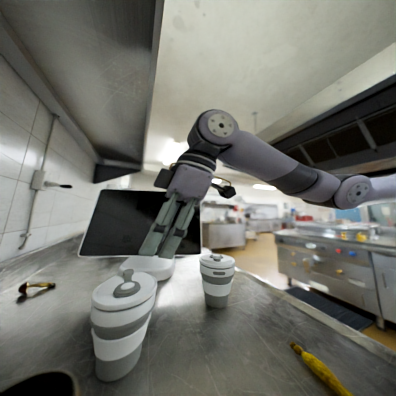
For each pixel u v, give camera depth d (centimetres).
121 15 25.9
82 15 26.0
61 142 57.3
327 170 169.8
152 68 33.2
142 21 26.7
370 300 104.1
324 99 88.3
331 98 84.9
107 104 47.6
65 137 59.8
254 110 195.1
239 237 335.8
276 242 174.3
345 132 135.6
